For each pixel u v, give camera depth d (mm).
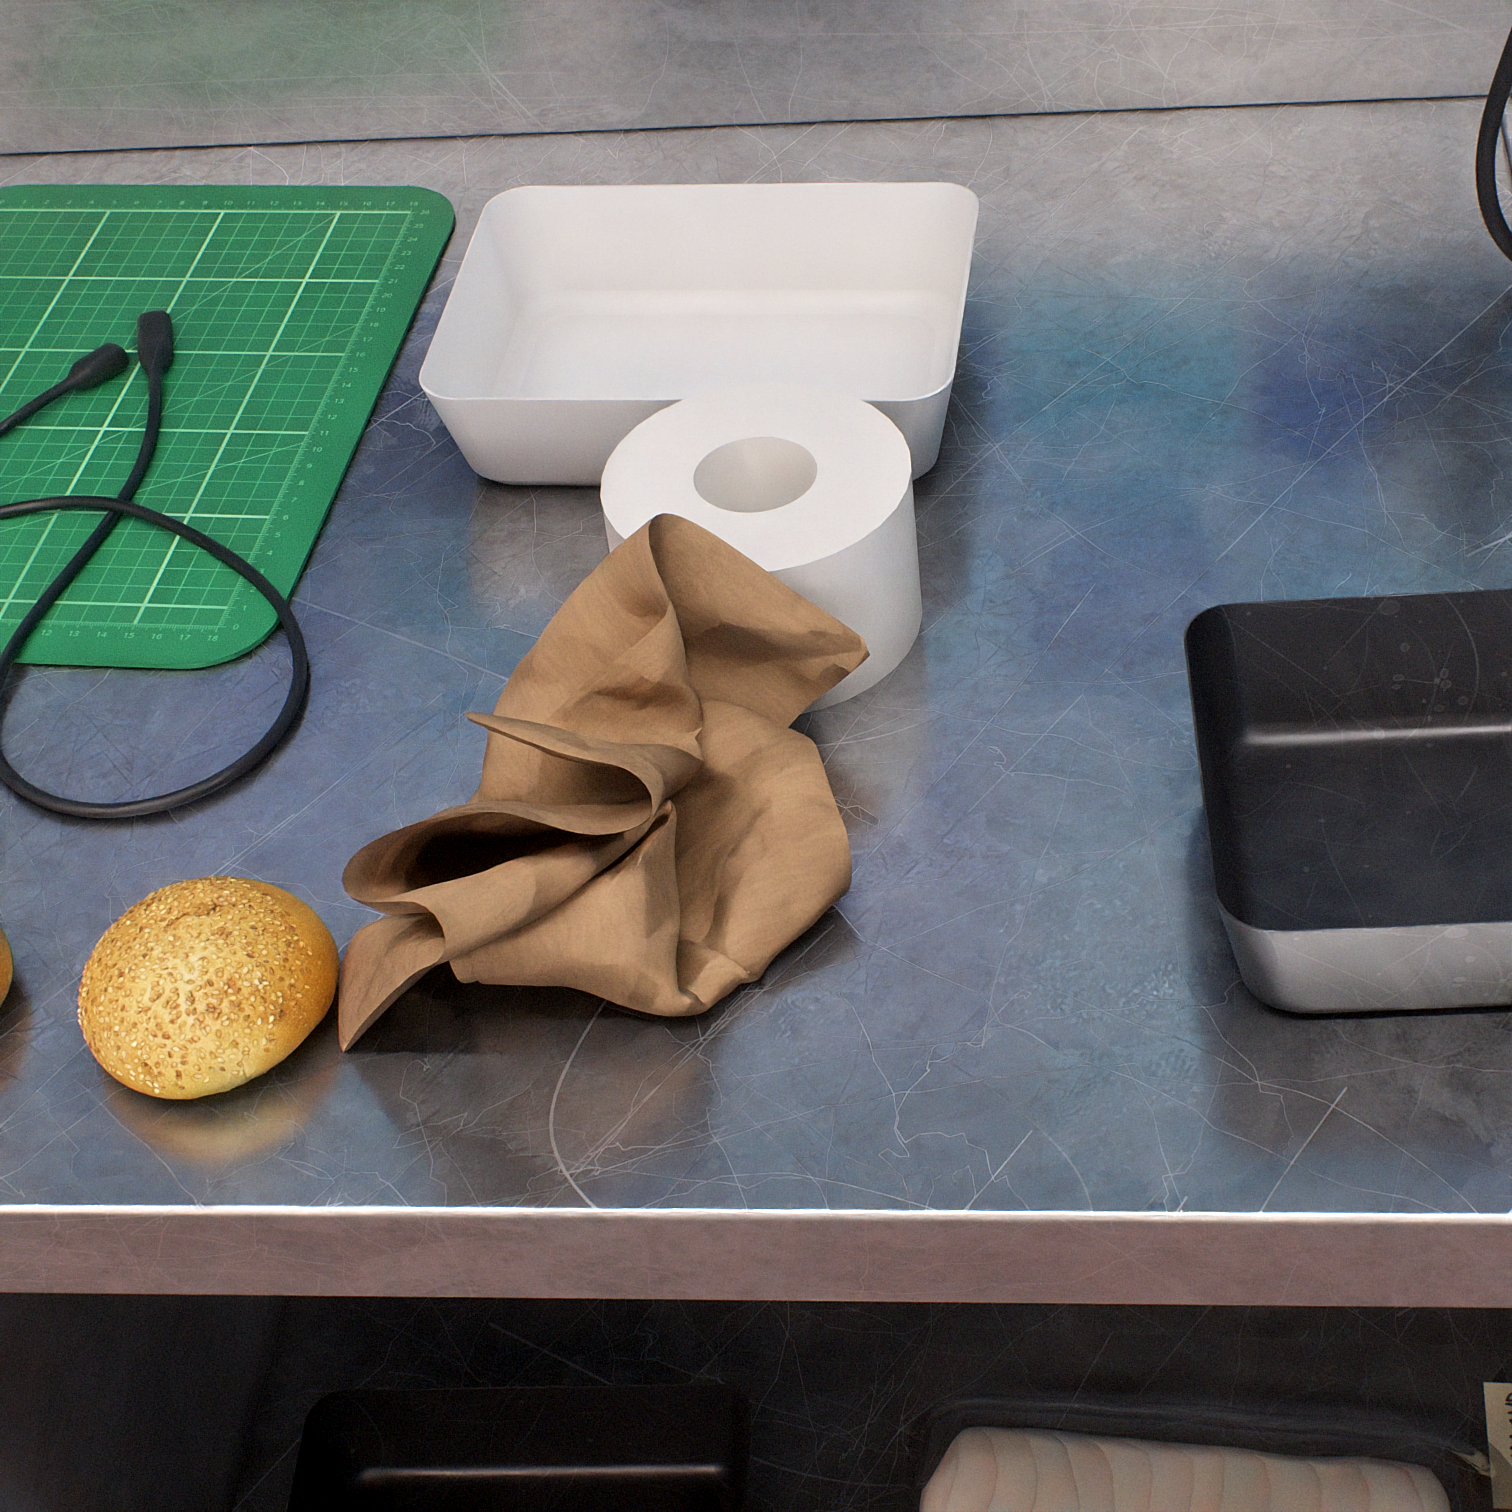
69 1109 801
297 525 992
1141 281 1062
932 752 879
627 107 1172
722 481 917
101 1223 777
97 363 1061
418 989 824
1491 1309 1205
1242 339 1029
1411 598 842
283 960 798
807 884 816
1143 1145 757
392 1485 1188
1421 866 823
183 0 1154
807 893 815
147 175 1188
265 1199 770
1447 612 844
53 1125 797
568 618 853
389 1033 812
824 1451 1183
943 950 816
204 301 1106
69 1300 1011
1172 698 888
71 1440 1011
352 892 753
